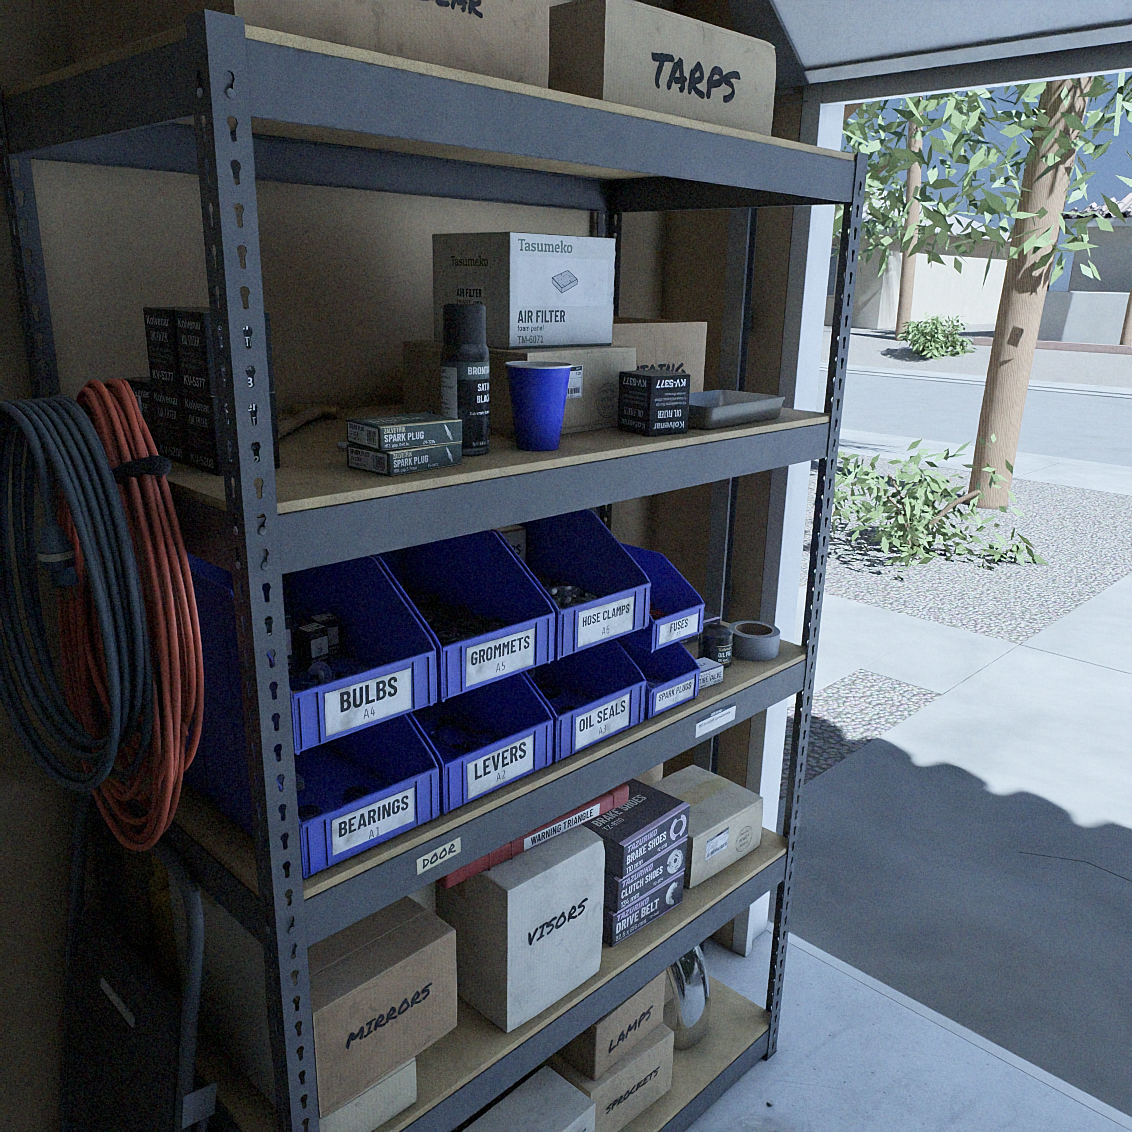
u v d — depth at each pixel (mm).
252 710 1069
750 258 2088
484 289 1478
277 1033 1202
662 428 1523
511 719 1516
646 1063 1935
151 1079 1368
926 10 1663
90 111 1071
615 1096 1885
